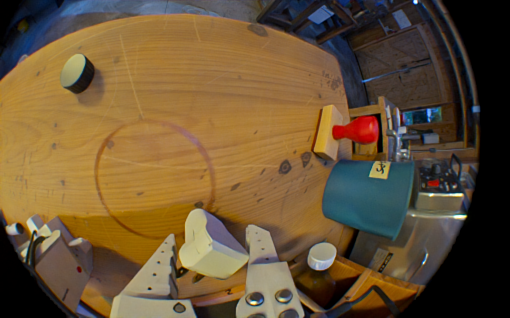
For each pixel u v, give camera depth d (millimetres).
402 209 52
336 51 1932
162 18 98
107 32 77
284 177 133
